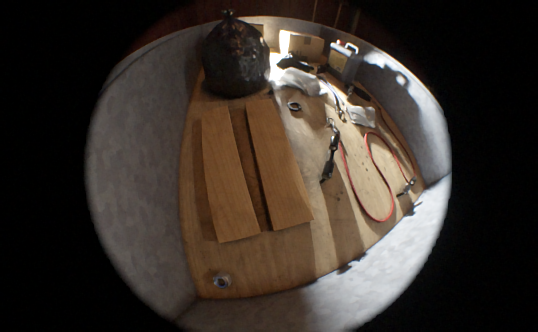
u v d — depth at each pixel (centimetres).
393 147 40.1
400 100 39.1
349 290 12.4
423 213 17.5
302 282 21.5
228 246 25.1
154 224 17.0
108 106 7.4
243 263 23.6
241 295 19.7
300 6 82.5
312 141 37.9
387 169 35.0
